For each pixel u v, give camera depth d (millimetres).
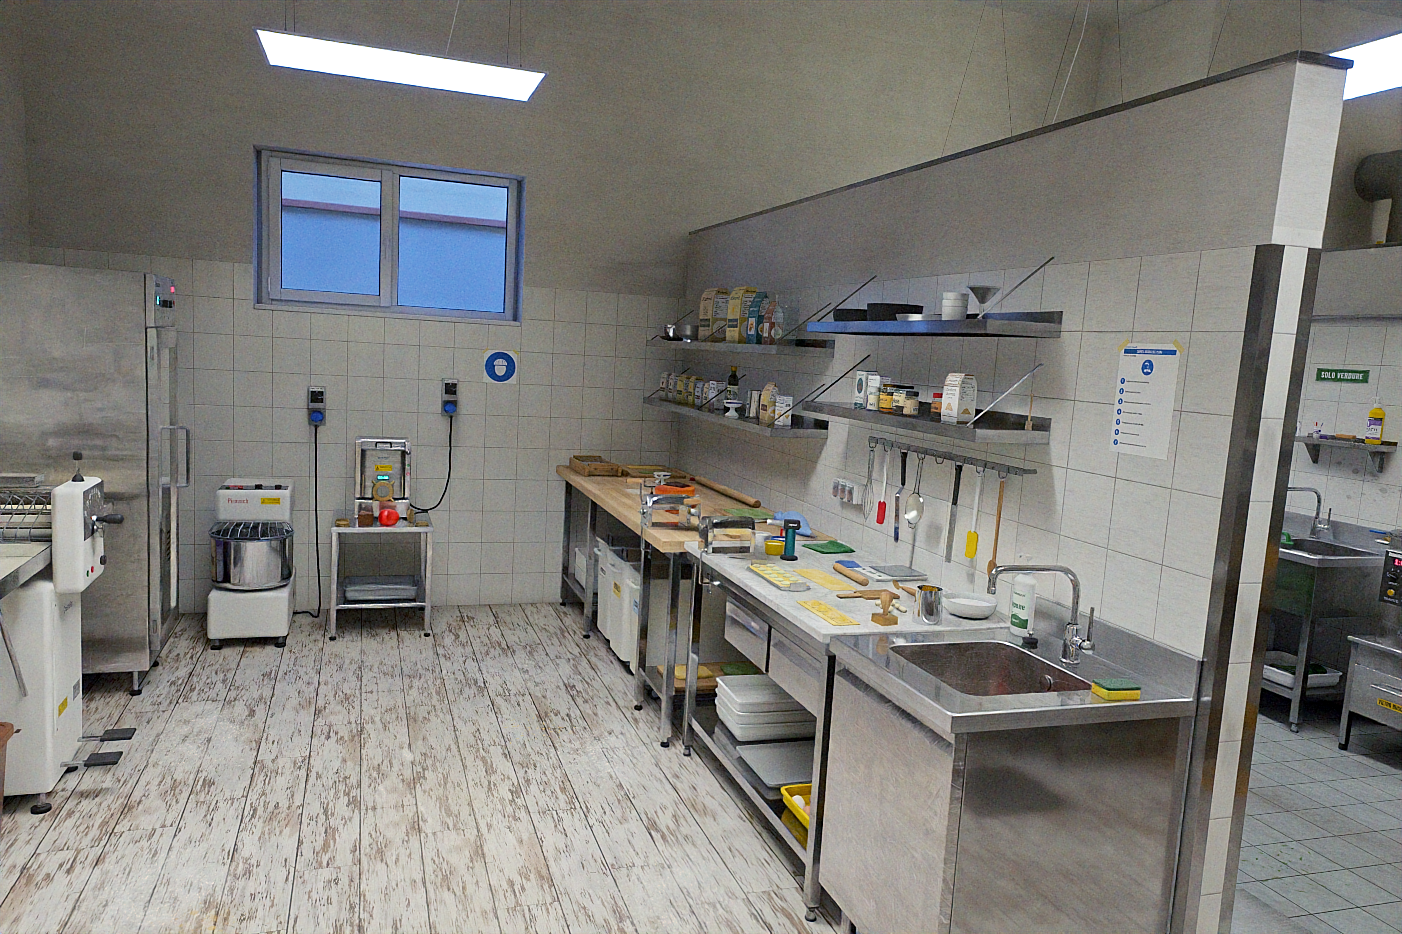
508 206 6148
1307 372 5567
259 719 4275
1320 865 3570
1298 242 2329
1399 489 5077
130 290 4217
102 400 4241
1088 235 2875
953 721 2252
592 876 3177
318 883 3053
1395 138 6823
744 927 2949
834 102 6566
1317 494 5367
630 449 6451
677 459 6548
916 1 6651
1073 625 2695
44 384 4167
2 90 4861
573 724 4414
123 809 3445
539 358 6182
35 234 5262
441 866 3185
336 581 5362
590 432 6350
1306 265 2344
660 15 6128
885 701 2602
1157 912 2537
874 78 6632
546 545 6362
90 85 5249
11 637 3279
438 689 4749
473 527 6197
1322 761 4549
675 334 5988
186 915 2859
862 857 2673
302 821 3424
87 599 4328
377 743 4095
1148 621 2635
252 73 5473
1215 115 2461
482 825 3463
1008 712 2298
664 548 4065
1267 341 2340
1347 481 5336
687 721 4118
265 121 5525
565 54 5981
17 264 4080
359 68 4564
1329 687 5026
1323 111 2297
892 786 2529
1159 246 2621
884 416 3445
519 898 3030
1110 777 2428
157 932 2776
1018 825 2358
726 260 5723
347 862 3180
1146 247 2664
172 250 5468
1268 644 5593
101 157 5307
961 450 3457
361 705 4495
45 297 4126
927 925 2369
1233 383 2394
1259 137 2341
